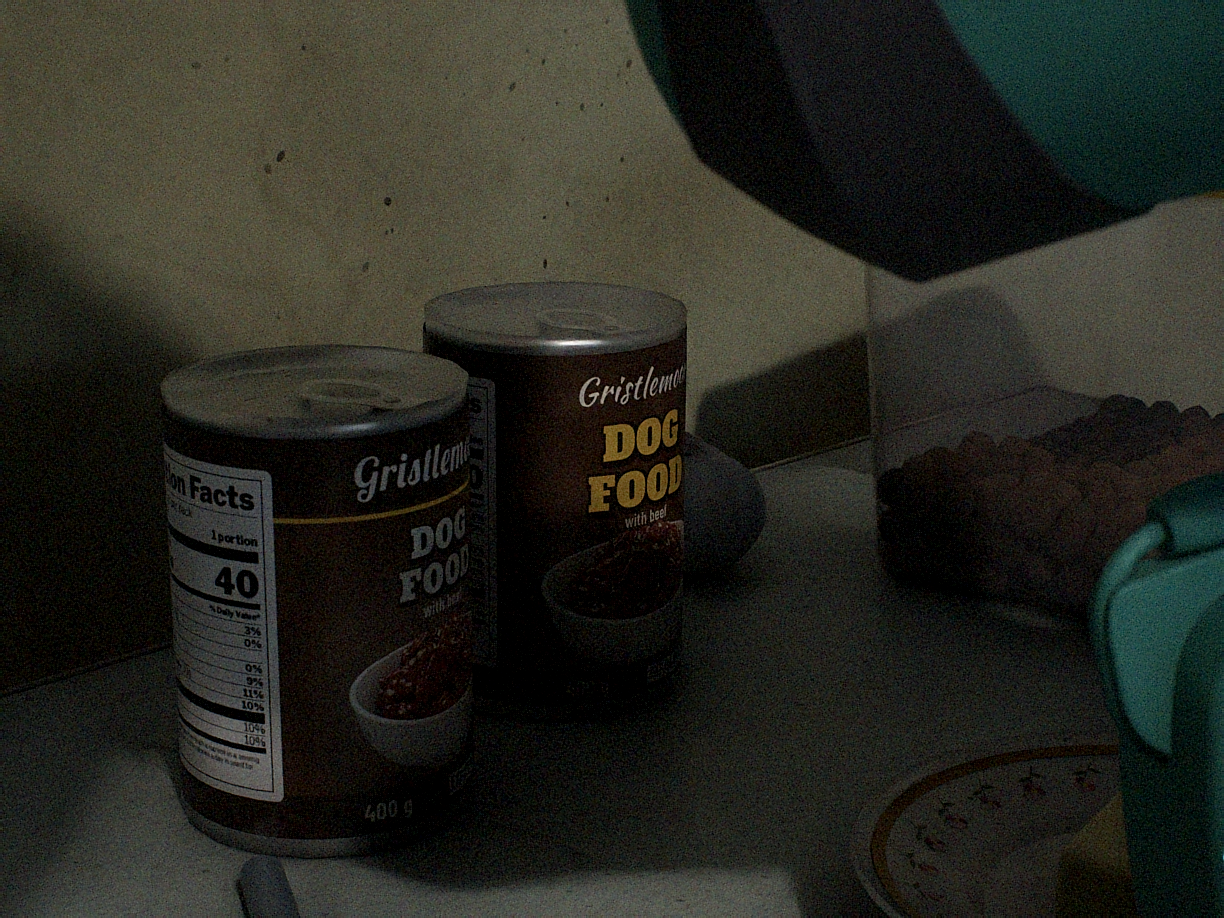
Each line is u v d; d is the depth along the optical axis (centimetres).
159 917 49.4
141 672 63.8
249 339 72.2
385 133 74.6
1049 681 63.6
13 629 68.0
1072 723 60.6
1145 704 35.2
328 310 74.4
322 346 56.3
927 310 99.3
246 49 69.8
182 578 52.0
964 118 24.6
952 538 70.2
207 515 50.6
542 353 57.6
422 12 74.7
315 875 51.4
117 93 66.8
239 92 70.0
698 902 50.2
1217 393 120.4
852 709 61.5
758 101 25.0
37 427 67.1
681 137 85.3
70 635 69.5
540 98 79.5
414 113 75.4
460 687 53.6
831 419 95.8
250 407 51.7
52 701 61.7
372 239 75.1
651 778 56.9
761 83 24.7
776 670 64.3
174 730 59.7
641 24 26.7
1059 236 27.3
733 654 65.5
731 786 56.4
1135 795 37.1
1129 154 25.4
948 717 60.9
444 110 76.3
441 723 53.0
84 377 68.0
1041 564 68.3
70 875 51.4
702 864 52.1
